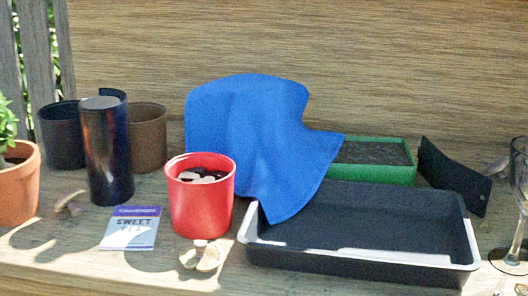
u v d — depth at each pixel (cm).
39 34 131.5
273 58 105.1
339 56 103.0
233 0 101.4
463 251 66.9
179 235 73.9
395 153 90.7
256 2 100.9
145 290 64.3
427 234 74.4
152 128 88.2
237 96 84.3
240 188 82.0
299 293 63.0
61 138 88.5
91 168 77.9
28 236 72.2
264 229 75.3
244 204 82.2
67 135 88.4
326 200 81.5
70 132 88.4
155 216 77.7
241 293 62.8
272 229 75.3
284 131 82.7
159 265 67.4
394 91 104.3
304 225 76.4
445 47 99.1
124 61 109.9
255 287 63.9
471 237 66.4
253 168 82.1
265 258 66.1
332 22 100.4
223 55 106.3
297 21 101.3
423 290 63.4
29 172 72.5
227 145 85.2
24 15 129.8
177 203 71.2
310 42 102.7
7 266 66.6
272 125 82.9
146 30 106.4
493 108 102.6
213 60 107.1
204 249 66.0
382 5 97.7
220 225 73.0
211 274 66.1
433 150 87.1
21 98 140.4
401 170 84.5
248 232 68.6
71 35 109.1
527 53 97.0
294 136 86.3
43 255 68.3
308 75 105.6
